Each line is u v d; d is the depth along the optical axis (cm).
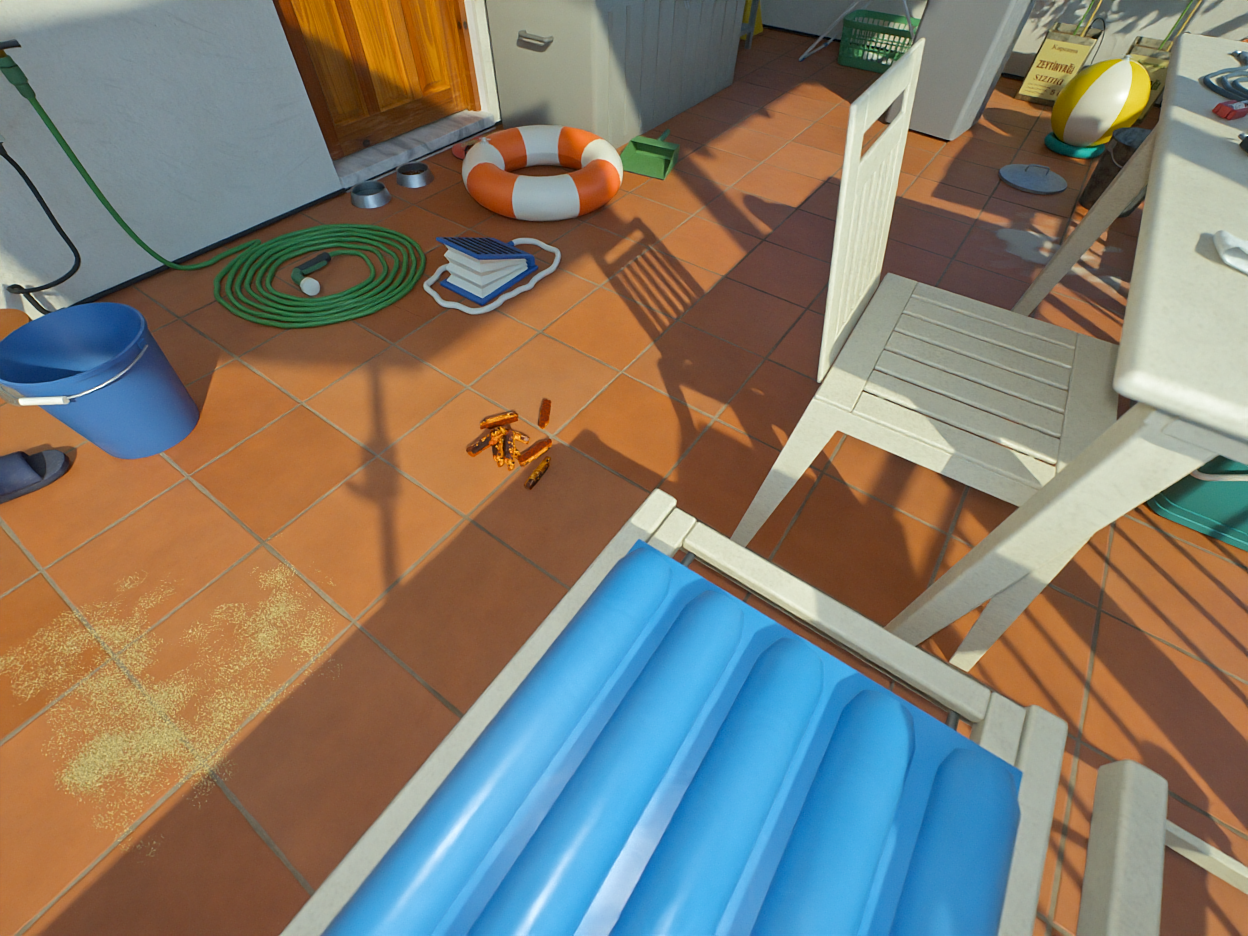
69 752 90.3
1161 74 263.1
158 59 153.5
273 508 121.2
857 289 90.6
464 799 52.5
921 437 79.6
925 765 58.5
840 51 325.1
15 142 139.1
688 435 137.9
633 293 175.9
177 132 164.3
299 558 113.6
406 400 143.2
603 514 122.3
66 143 139.8
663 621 67.9
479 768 54.3
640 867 52.4
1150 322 51.5
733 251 193.4
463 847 50.7
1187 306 53.3
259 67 173.3
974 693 68.9
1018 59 314.9
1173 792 90.5
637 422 140.3
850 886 49.2
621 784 53.7
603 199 203.0
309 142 195.4
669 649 62.8
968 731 95.7
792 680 60.2
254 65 172.0
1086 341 94.7
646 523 83.3
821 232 203.2
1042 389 86.7
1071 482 63.3
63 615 104.8
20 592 107.5
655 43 233.1
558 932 47.4
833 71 321.5
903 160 245.2
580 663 61.0
